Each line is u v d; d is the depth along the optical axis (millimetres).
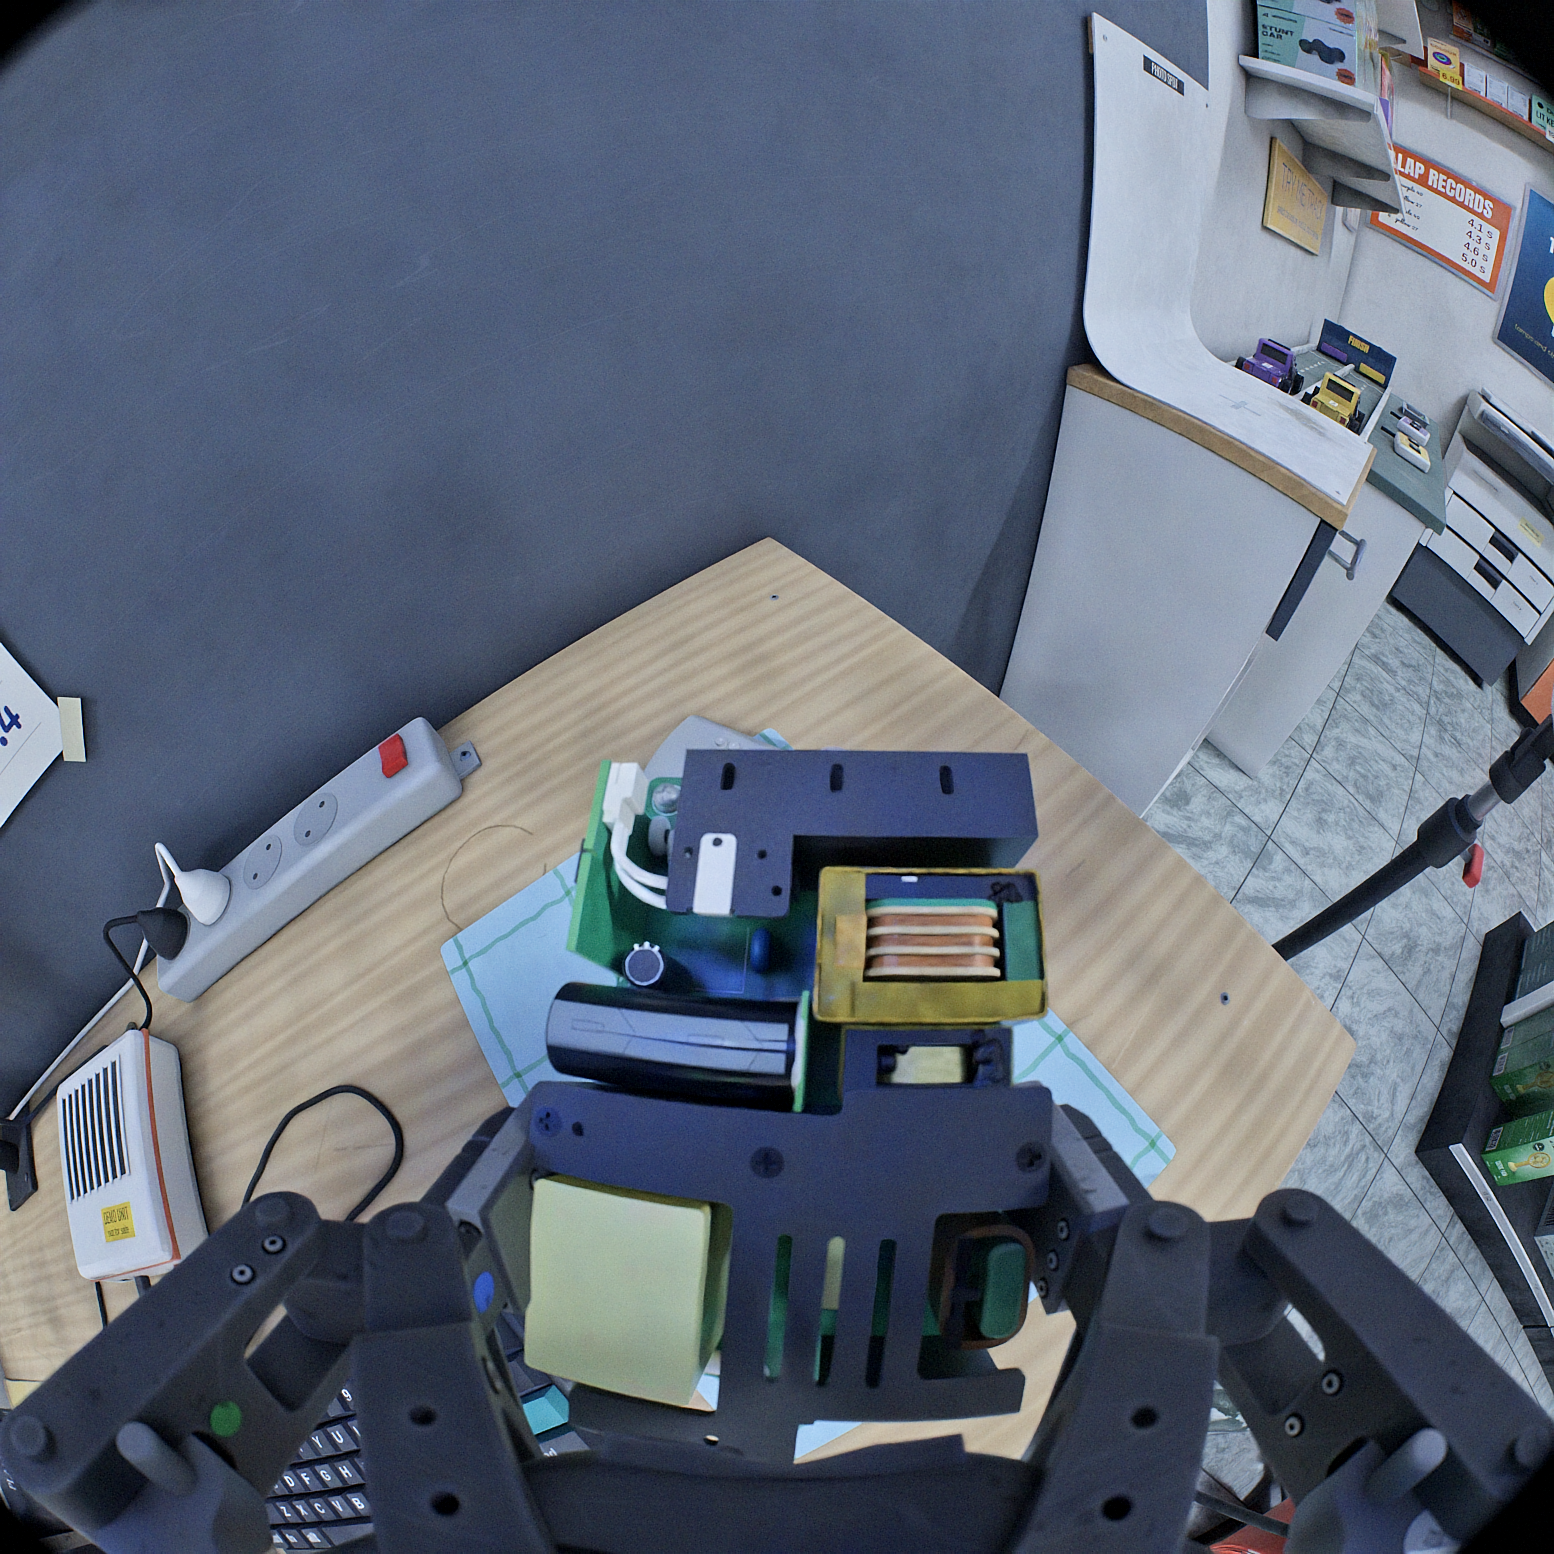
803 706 338
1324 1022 188
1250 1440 303
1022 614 808
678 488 369
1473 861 209
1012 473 576
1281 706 891
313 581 257
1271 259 571
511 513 311
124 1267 121
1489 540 781
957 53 189
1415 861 259
